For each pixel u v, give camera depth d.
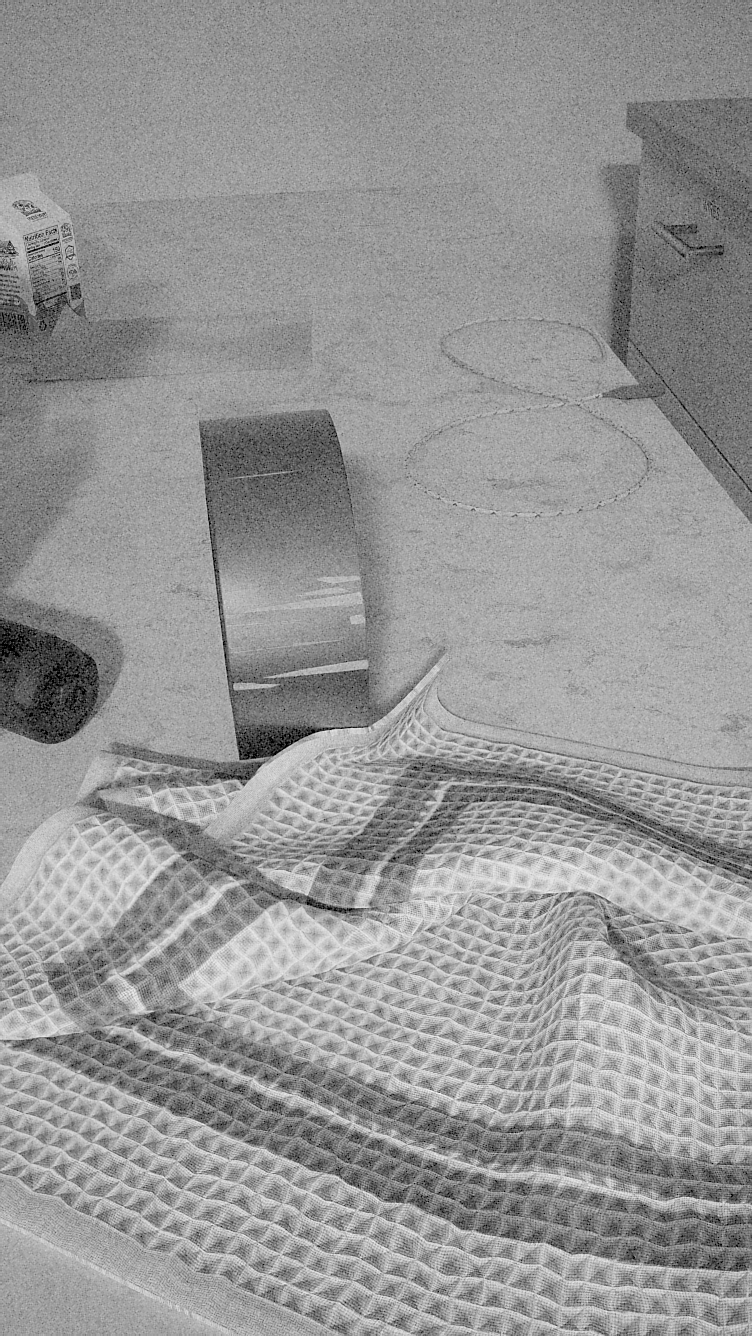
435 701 0.525
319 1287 0.317
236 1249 0.326
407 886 0.409
